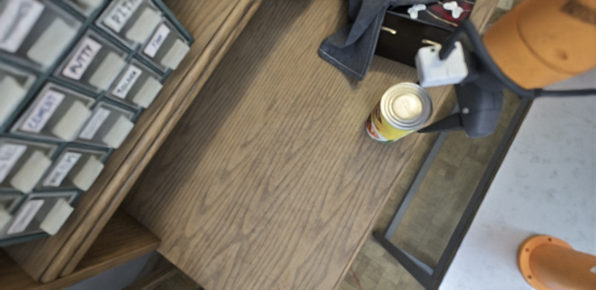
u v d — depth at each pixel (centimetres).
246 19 28.9
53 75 17.6
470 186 99.4
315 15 46.6
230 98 45.0
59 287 25.0
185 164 43.4
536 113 51.1
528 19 15.5
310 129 42.1
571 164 48.4
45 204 24.0
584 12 12.8
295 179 40.6
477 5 43.3
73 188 23.2
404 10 32.6
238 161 42.4
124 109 25.2
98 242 32.2
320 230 38.5
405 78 42.0
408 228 98.8
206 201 41.6
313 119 42.4
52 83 21.2
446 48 18.4
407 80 41.9
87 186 24.3
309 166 40.8
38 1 17.7
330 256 37.6
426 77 19.9
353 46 41.8
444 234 96.9
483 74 20.4
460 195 99.2
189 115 45.3
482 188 51.5
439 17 31.9
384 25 35.5
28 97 16.3
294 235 38.8
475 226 48.0
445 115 106.4
